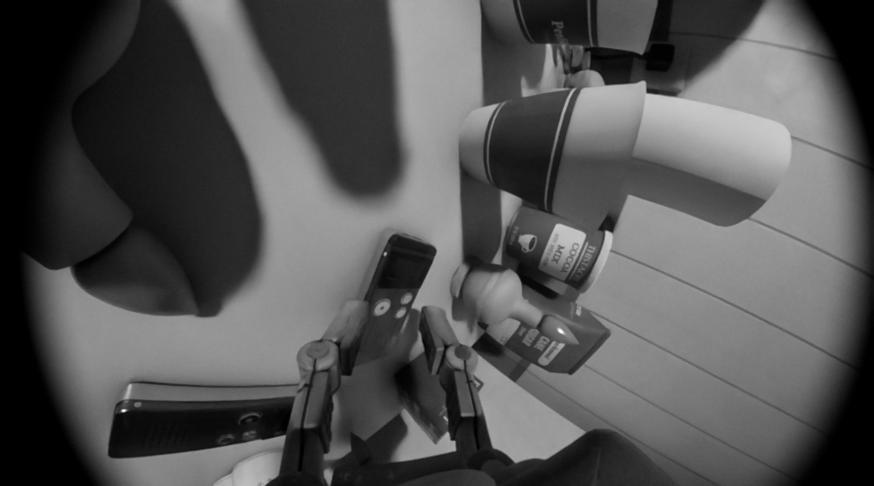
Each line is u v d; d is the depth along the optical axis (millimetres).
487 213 170
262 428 51
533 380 411
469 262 169
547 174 69
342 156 59
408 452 226
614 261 260
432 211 111
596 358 295
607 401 278
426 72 67
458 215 134
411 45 56
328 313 80
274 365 62
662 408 197
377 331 96
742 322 117
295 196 52
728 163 61
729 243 131
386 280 85
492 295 138
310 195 56
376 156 70
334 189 62
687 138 77
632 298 243
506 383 389
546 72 151
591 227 72
